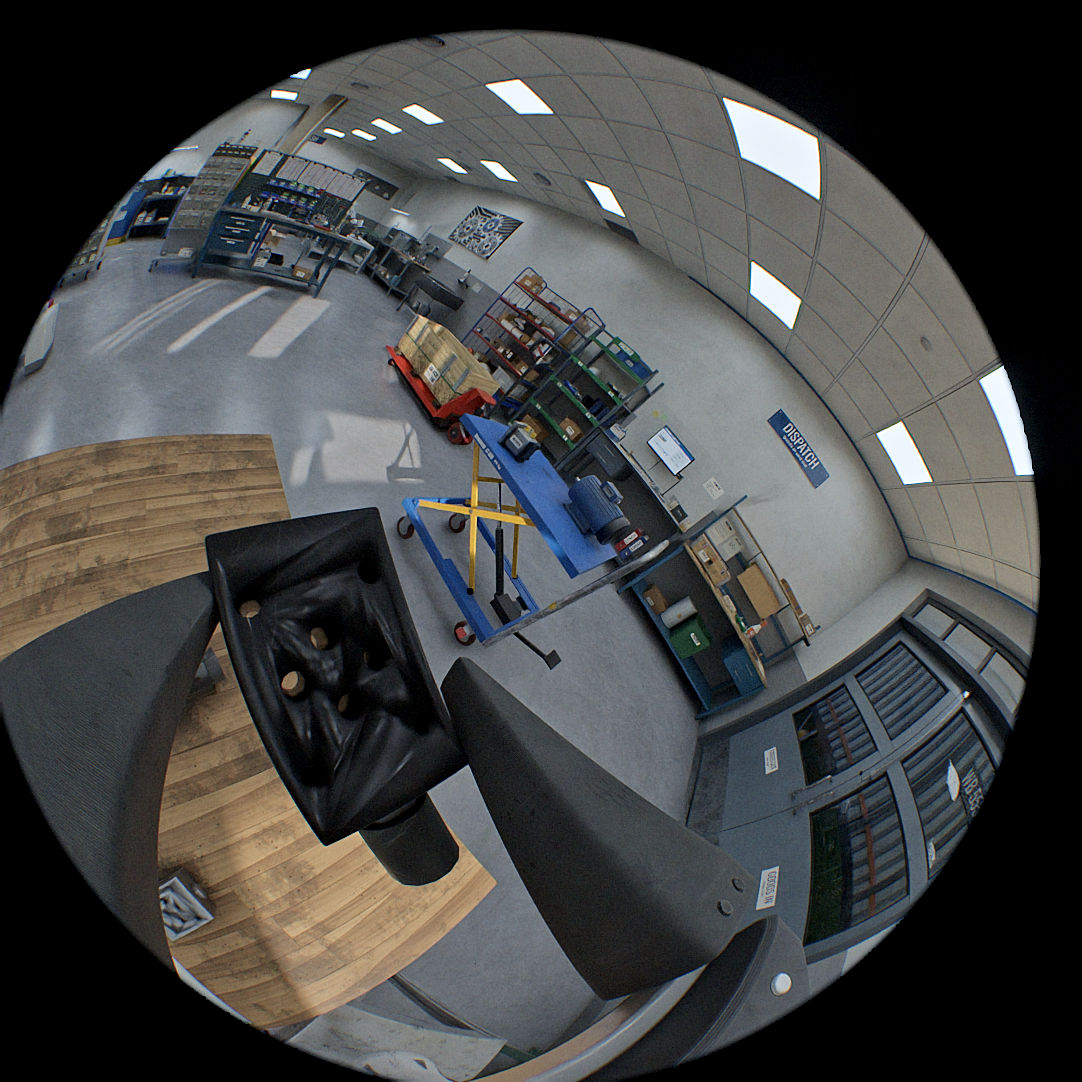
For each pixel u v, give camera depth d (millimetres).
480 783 72
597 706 2007
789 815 1141
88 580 138
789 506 2595
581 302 3446
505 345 3946
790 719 2002
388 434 2200
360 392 2269
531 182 2621
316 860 186
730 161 509
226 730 208
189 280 1313
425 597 1612
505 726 75
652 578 3614
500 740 74
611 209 2277
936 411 557
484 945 653
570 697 1889
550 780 60
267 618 57
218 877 105
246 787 190
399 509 1845
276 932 99
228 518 322
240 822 162
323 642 85
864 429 1648
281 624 59
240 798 178
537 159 1847
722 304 2484
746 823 1379
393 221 5261
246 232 1374
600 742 1814
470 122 1284
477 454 1390
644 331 3113
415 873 63
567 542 1219
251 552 57
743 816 1463
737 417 2760
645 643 3091
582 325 3173
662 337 3014
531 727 79
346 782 57
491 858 972
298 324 2223
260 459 401
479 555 2110
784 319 1731
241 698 238
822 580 2448
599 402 3268
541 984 553
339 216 2195
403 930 176
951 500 715
